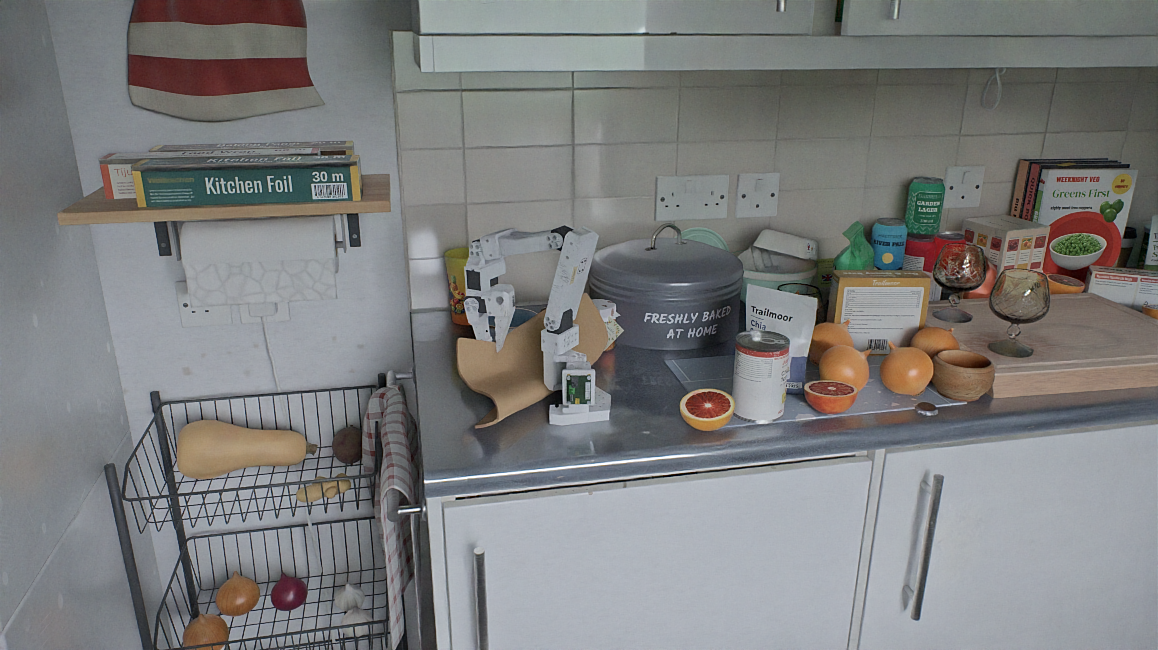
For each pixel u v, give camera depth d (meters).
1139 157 1.830
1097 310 1.524
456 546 1.093
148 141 1.413
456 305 1.522
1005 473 1.250
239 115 1.382
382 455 1.352
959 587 1.309
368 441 1.483
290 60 1.364
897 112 1.675
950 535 1.269
